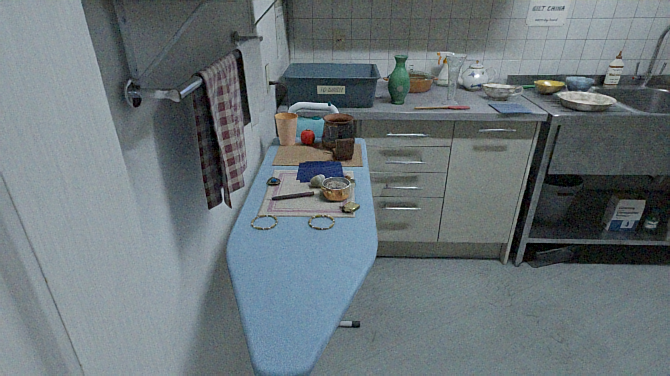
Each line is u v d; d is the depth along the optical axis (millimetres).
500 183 2059
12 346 235
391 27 2274
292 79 1841
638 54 2320
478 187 2072
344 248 958
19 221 226
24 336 244
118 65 584
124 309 333
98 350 299
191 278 875
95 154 291
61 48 256
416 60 2354
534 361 1718
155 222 703
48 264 247
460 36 2290
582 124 1868
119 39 587
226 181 777
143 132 658
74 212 269
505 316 1944
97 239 295
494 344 1794
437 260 2327
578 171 1983
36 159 236
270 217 1082
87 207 283
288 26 2288
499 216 2149
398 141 1965
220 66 770
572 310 1985
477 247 2322
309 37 2307
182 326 831
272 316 763
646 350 1779
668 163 1956
